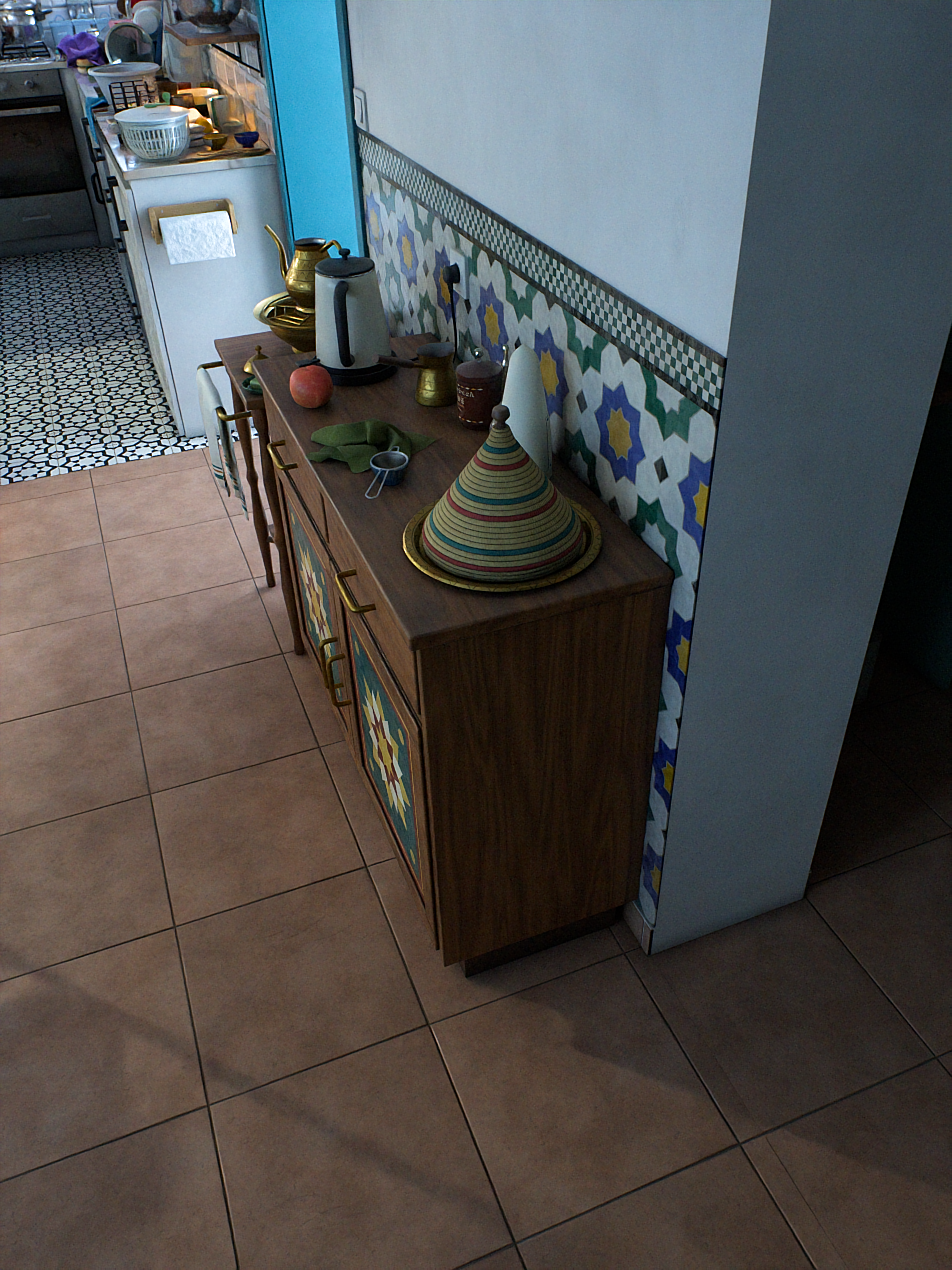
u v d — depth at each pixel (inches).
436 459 70.99
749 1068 70.34
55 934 80.73
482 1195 64.01
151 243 135.23
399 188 89.44
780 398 51.84
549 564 58.40
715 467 52.80
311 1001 75.37
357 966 77.71
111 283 211.94
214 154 132.99
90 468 145.01
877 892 82.08
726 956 77.60
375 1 83.92
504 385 68.13
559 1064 70.91
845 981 75.62
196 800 92.14
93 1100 69.64
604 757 66.30
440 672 56.84
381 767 77.13
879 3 42.01
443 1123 67.76
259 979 76.99
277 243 96.38
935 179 47.89
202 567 123.41
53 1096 69.93
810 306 49.31
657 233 52.21
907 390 54.81
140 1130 67.95
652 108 49.89
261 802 91.75
